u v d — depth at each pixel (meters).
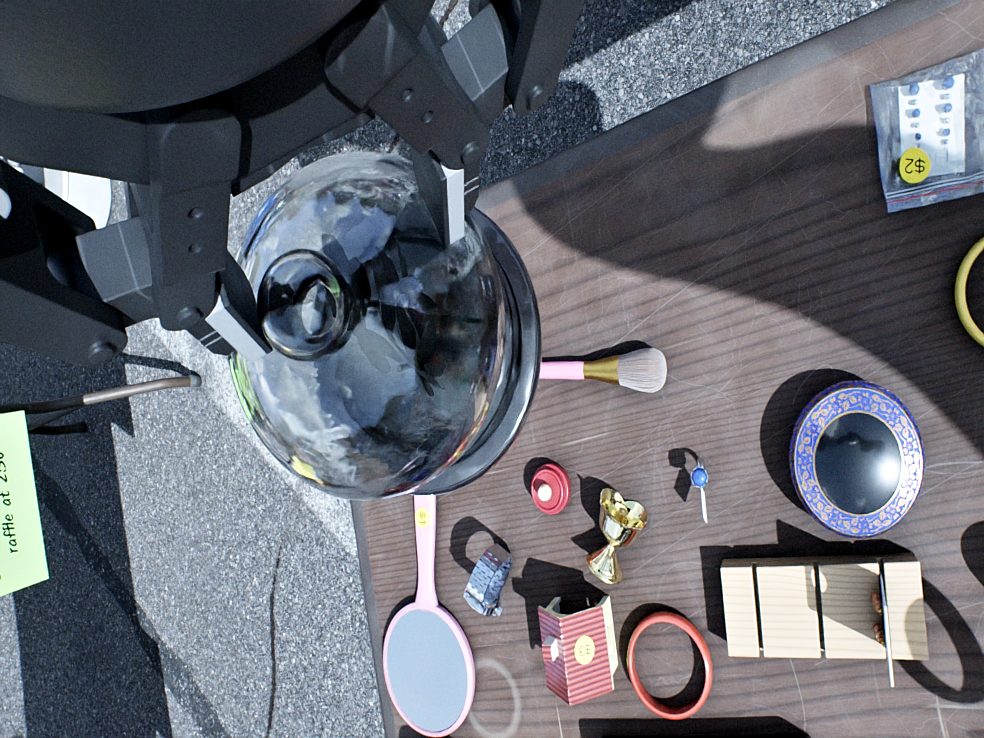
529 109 0.153
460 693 0.660
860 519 0.472
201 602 1.917
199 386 1.901
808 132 0.516
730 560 0.543
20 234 0.112
